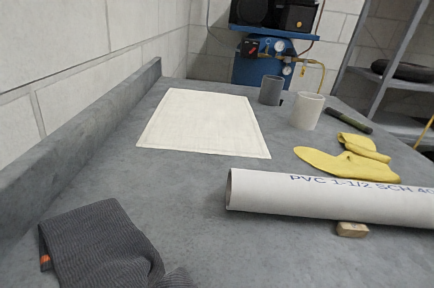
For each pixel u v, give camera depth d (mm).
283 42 1313
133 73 535
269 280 205
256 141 434
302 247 239
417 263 238
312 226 266
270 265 218
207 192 297
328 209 254
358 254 240
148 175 313
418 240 266
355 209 255
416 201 260
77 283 180
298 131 501
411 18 1273
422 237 270
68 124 287
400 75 1515
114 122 405
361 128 540
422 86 1436
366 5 1671
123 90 433
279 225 262
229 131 456
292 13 1377
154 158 350
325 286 206
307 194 253
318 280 210
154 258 195
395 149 476
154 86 668
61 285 180
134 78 500
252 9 1352
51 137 257
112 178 300
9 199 192
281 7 1543
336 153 431
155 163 339
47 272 190
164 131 428
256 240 240
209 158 367
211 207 274
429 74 1470
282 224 264
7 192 189
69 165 277
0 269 188
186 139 410
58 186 259
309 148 432
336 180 271
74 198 263
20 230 208
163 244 224
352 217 260
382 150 465
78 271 188
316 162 388
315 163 385
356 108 2017
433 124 1896
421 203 259
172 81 736
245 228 253
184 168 336
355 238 258
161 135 413
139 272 180
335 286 207
